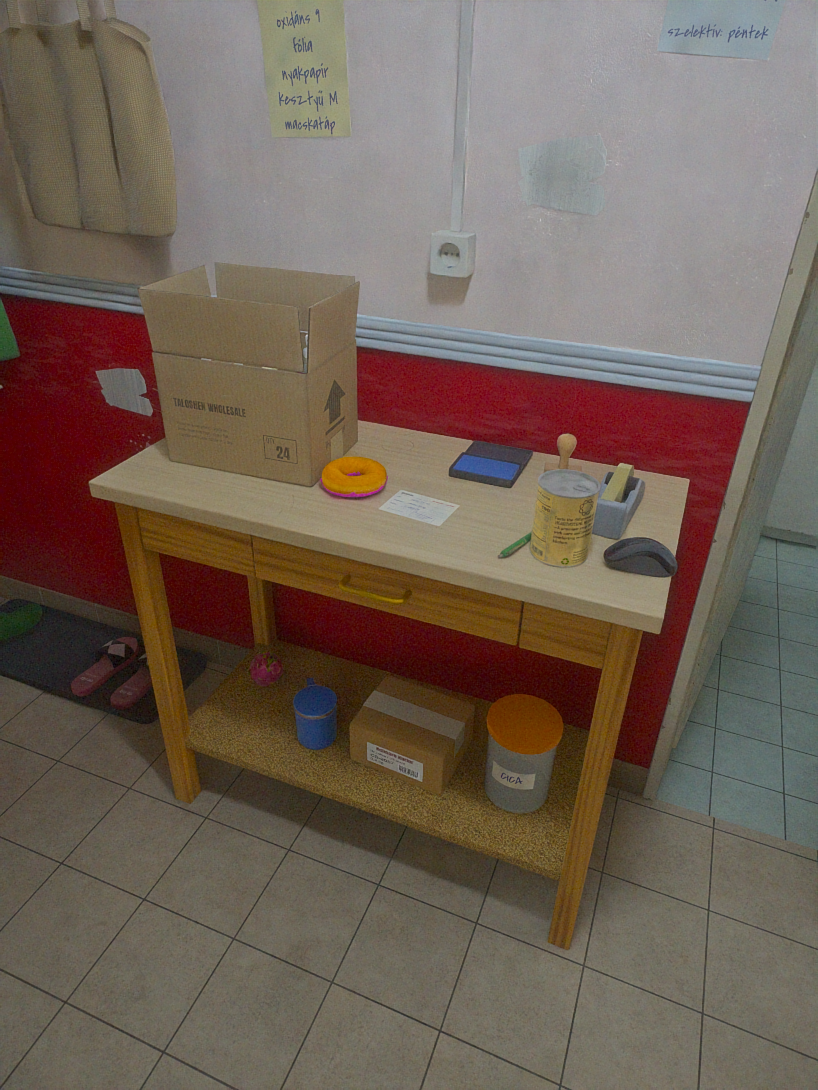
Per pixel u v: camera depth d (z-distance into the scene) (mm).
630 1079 1198
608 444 1309
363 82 1178
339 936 1383
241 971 1327
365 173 1244
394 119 1187
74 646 2057
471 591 1060
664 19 1000
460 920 1413
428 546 1063
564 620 1026
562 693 1618
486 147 1155
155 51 1280
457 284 1274
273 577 1197
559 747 1544
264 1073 1195
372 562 1067
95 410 1739
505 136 1138
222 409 1190
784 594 2343
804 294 1157
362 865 1507
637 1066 1214
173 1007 1275
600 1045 1238
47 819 1588
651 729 1574
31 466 1919
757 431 1198
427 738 1424
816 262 1204
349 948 1364
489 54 1095
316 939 1377
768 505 2099
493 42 1086
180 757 1549
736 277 1112
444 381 1370
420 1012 1275
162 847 1535
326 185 1278
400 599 1081
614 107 1068
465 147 1156
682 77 1023
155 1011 1270
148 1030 1245
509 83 1103
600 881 1488
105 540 1950
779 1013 1288
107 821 1586
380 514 1139
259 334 1095
